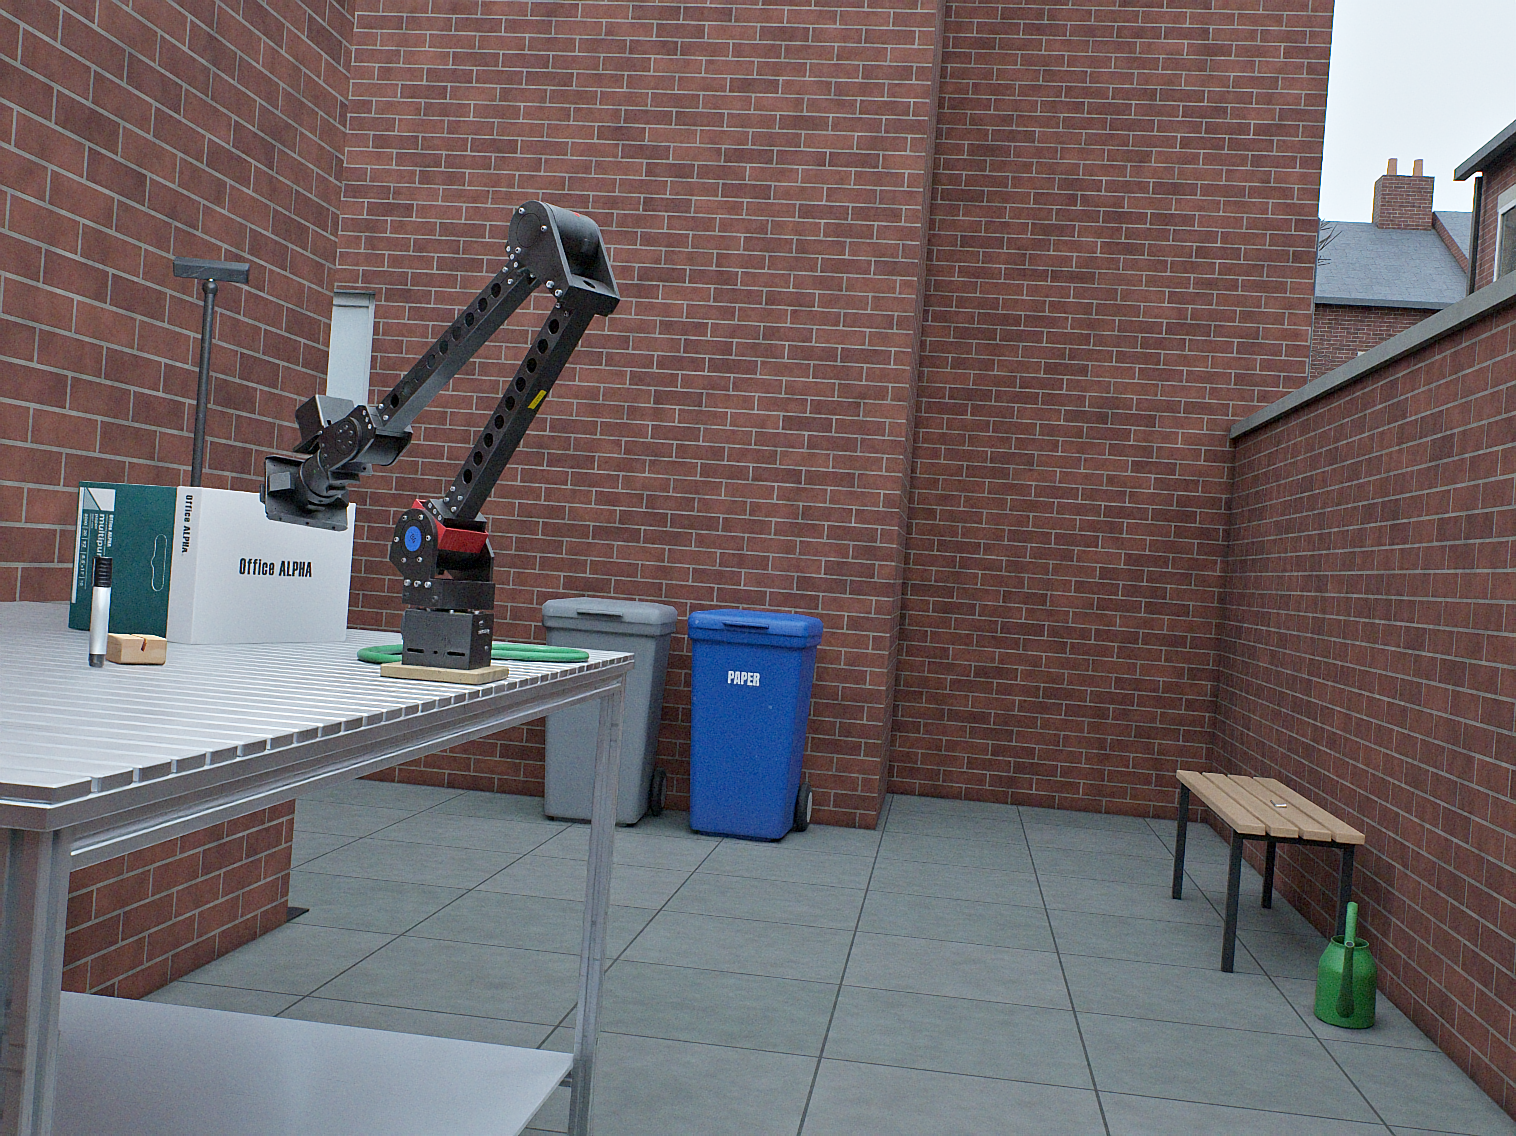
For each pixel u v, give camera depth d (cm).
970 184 735.5
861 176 632.5
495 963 386.7
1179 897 534.1
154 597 205.5
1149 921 494.8
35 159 276.4
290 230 380.8
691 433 640.8
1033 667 729.4
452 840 541.0
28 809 91.0
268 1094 225.4
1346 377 505.1
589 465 646.6
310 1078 233.3
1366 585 472.3
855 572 631.2
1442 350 414.1
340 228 662.2
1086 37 728.7
